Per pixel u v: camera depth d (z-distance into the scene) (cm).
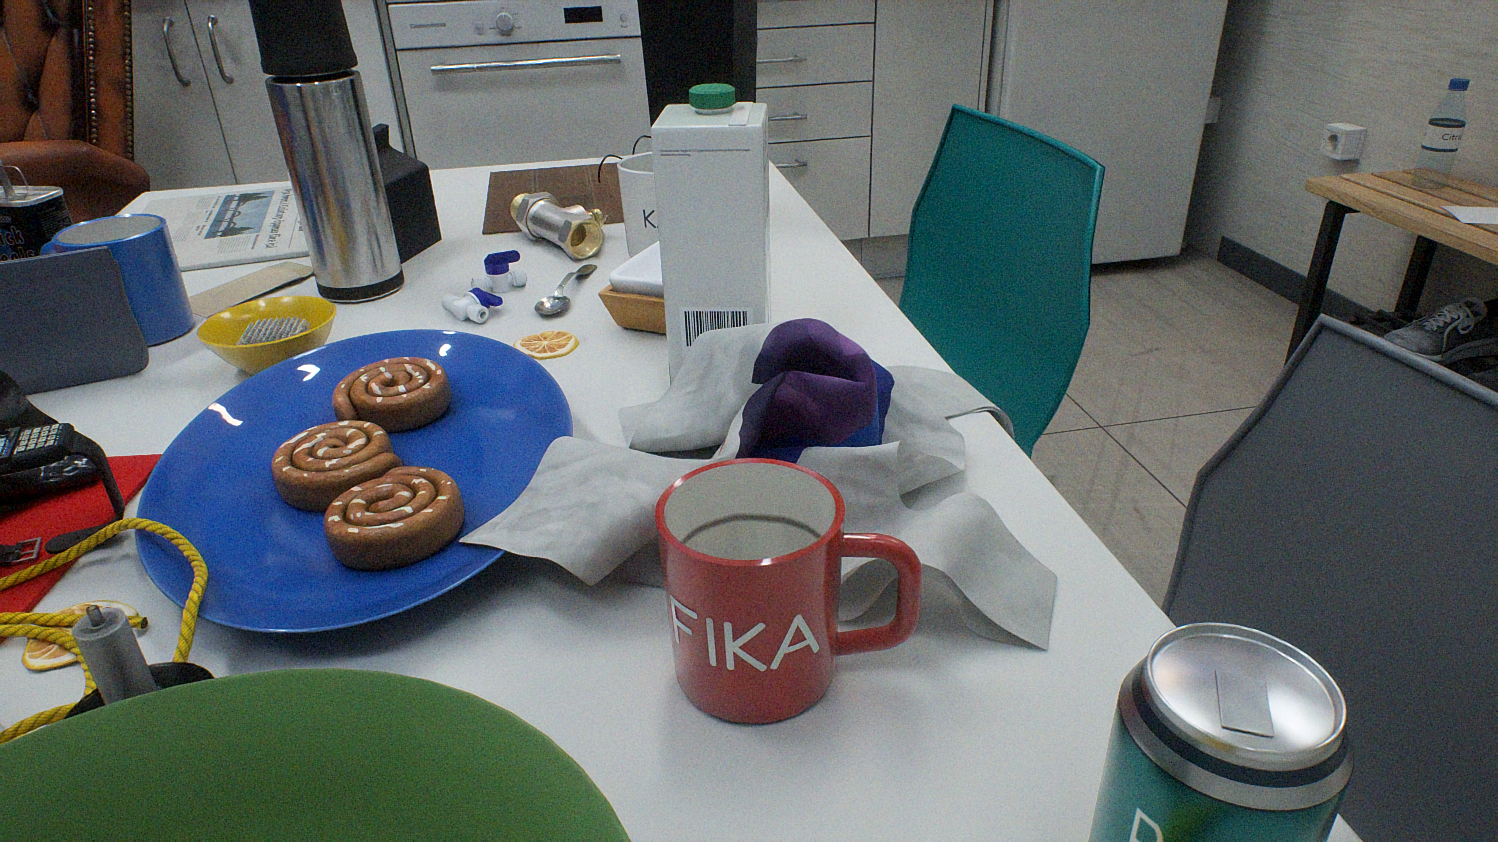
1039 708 44.1
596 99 244.7
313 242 87.0
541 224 99.9
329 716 32.8
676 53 96.9
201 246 102.8
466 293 85.2
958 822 38.9
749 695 42.5
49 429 54.3
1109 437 208.0
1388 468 60.1
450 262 98.4
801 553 39.3
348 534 51.8
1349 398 62.2
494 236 105.3
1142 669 30.8
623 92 245.2
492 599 51.8
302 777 32.9
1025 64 254.6
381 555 51.9
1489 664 53.9
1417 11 220.4
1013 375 114.8
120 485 62.0
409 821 32.4
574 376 75.0
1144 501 186.8
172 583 49.6
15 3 175.9
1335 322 62.2
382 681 32.5
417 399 66.0
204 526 56.2
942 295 130.4
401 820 32.5
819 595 41.1
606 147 250.6
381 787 32.6
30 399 74.0
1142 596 50.6
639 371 75.4
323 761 32.8
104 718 31.5
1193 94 267.9
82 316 73.4
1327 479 64.1
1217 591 73.5
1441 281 222.7
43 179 165.6
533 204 101.1
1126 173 275.1
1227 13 281.8
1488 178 208.3
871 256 289.8
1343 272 250.8
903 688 45.4
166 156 231.8
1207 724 28.4
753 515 46.9
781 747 42.5
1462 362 218.9
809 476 44.6
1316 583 65.5
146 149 230.3
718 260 66.9
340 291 88.6
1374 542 61.2
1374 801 61.1
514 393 69.4
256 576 52.3
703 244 66.4
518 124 243.8
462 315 84.3
